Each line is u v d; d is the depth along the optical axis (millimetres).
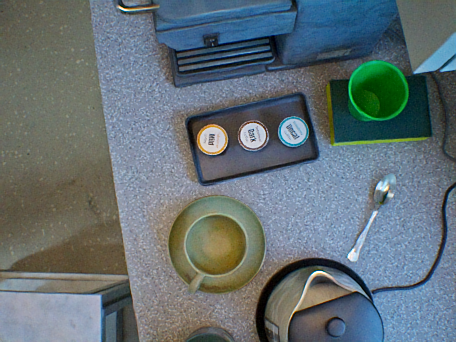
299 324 780
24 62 1982
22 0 2004
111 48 1045
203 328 958
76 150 1950
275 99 1018
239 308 1000
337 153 1023
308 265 990
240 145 1022
